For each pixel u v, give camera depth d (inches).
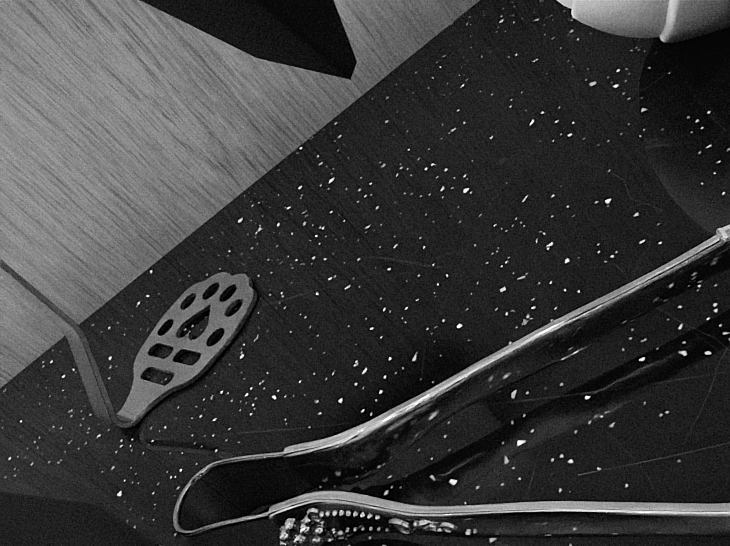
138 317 15.11
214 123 15.35
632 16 9.66
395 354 10.27
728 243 7.61
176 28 14.52
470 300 10.08
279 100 15.38
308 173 14.76
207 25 2.93
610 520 6.60
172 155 15.47
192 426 11.88
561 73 12.04
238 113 15.35
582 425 7.99
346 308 11.49
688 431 7.30
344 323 11.30
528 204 10.59
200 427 11.74
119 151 15.27
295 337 11.77
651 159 9.78
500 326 9.50
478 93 13.06
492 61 13.44
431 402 8.54
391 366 10.17
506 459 8.27
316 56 2.81
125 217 15.82
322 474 9.02
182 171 15.64
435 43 15.06
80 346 12.38
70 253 15.94
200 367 12.58
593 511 6.64
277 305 12.59
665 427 7.46
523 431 8.36
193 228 16.16
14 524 2.77
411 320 10.50
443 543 8.07
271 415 10.96
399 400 9.71
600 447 7.72
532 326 9.21
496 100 12.62
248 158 15.75
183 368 12.86
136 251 16.16
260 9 2.47
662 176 9.49
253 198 15.43
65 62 14.44
